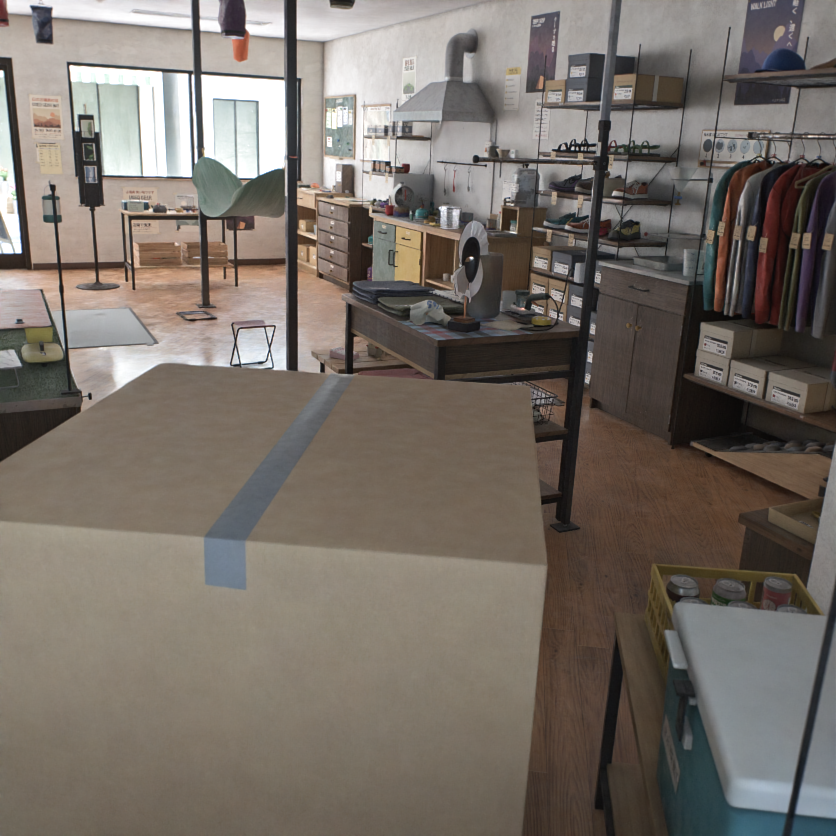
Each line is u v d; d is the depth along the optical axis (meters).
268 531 1.227
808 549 1.885
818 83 3.914
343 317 7.372
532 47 6.102
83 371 5.409
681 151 4.891
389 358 4.178
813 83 3.925
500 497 1.379
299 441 1.588
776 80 3.849
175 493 1.342
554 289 5.521
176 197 9.570
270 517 1.272
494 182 6.741
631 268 4.584
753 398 3.933
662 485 3.945
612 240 5.012
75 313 7.072
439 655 1.219
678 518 3.596
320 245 9.180
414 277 6.844
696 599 1.679
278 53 9.596
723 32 4.533
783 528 1.978
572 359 3.324
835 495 1.772
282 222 10.166
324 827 1.329
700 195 4.792
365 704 1.255
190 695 1.281
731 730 1.023
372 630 1.217
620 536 3.406
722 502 3.780
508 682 1.221
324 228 9.017
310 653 1.239
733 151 4.536
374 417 1.751
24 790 1.366
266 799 1.324
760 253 3.810
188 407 1.765
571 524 3.478
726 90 4.552
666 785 1.289
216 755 1.309
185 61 9.210
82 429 1.610
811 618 1.280
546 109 6.020
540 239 6.073
